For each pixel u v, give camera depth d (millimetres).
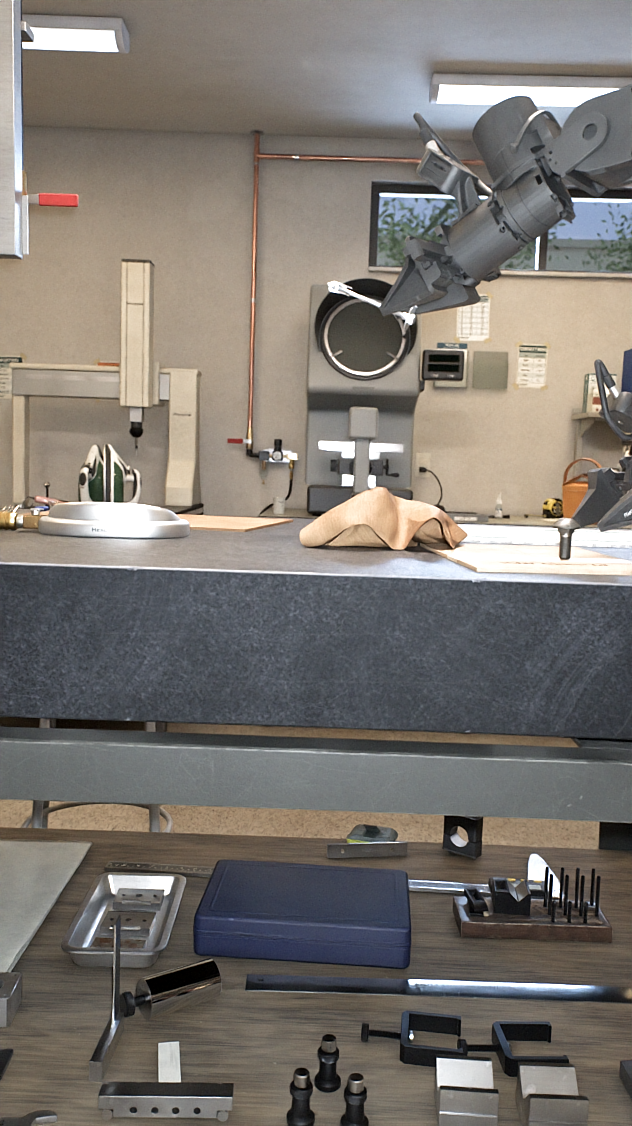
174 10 3193
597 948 1491
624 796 933
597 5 3071
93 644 928
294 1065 1178
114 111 4130
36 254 4423
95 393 4137
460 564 1045
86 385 4134
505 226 884
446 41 3351
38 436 4508
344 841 1873
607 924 1515
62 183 4389
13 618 926
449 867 1769
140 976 1366
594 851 1869
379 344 3903
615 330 4421
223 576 919
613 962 1451
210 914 1424
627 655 922
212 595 921
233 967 1397
